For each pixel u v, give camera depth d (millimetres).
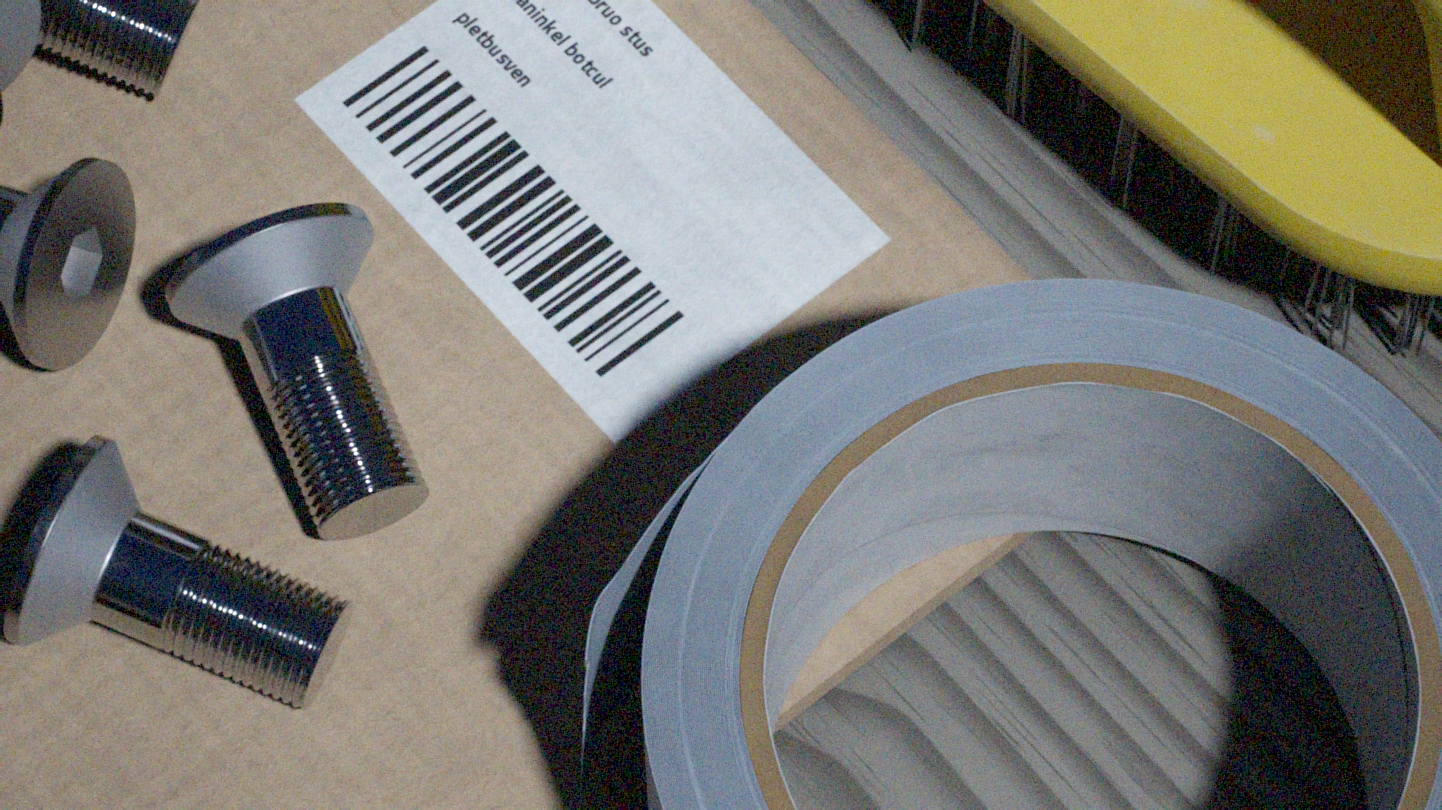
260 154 591
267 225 550
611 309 575
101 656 553
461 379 571
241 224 585
